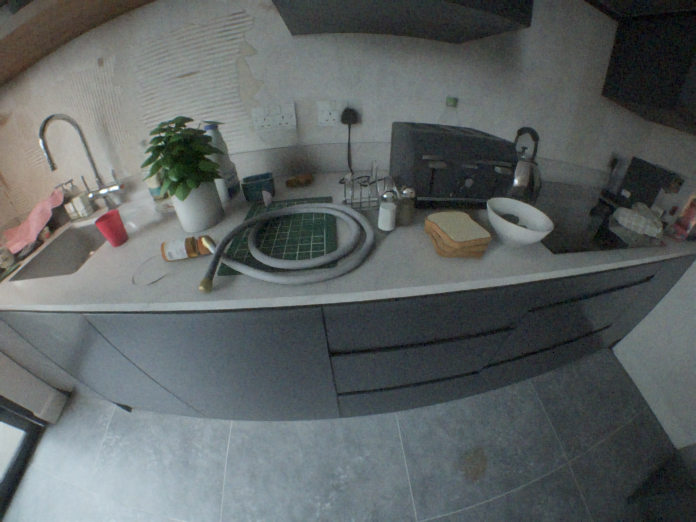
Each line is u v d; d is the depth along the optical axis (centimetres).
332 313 41.2
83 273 38.9
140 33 40.4
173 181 42.4
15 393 51.1
